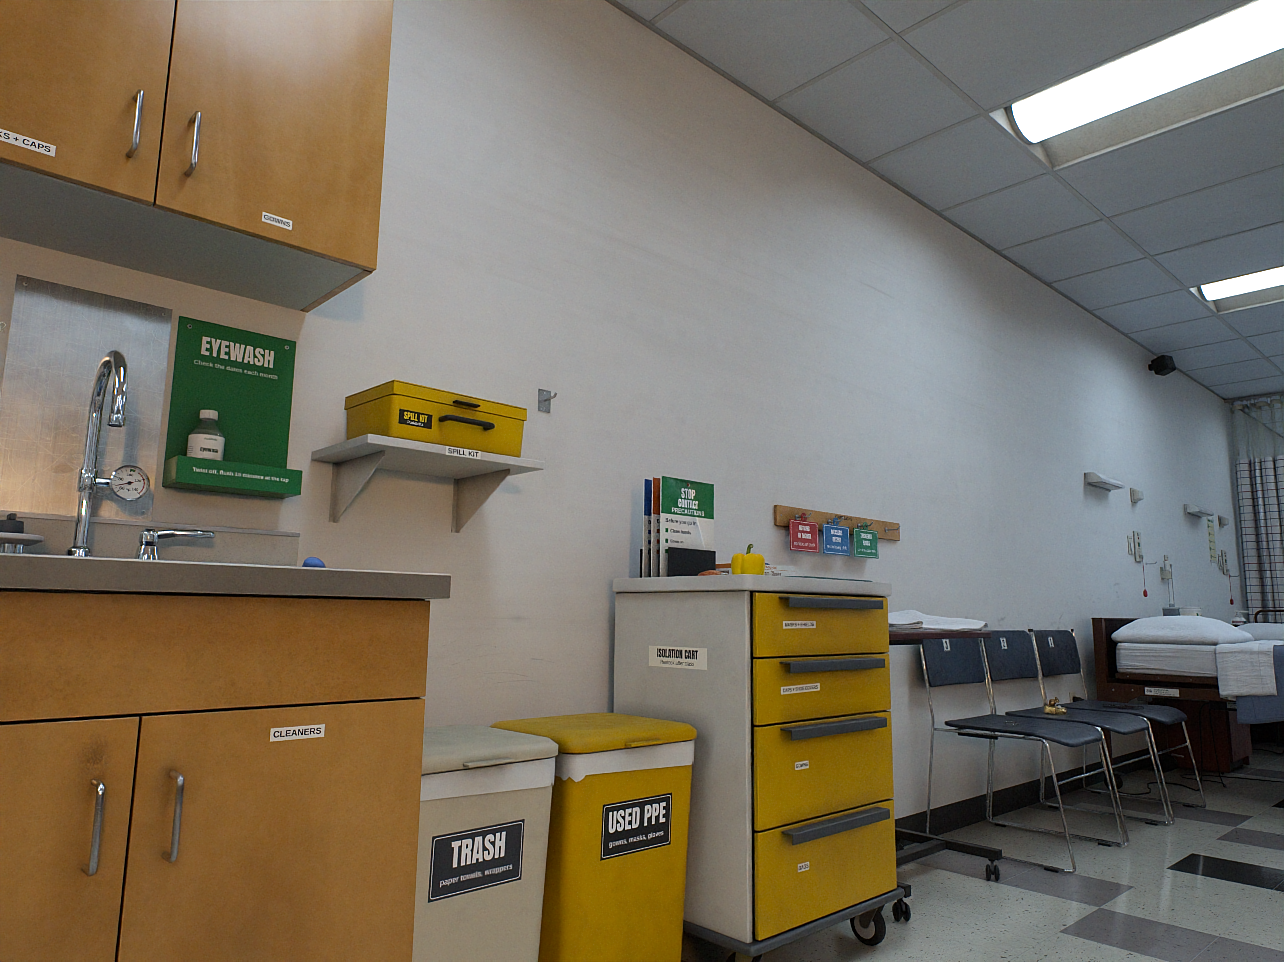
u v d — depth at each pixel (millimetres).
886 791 2244
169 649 1083
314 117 1574
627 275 2548
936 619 3051
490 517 2132
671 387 2626
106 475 1574
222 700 1119
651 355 2581
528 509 2213
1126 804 3993
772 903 1895
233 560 1692
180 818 1039
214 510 1695
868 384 3401
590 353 2415
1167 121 3243
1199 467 6483
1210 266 4503
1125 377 5535
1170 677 4222
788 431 3009
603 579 2360
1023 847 3216
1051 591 4392
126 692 1047
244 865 1116
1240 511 6991
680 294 2699
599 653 2323
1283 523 6773
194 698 1097
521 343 2254
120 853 1025
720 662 1999
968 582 3794
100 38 1345
